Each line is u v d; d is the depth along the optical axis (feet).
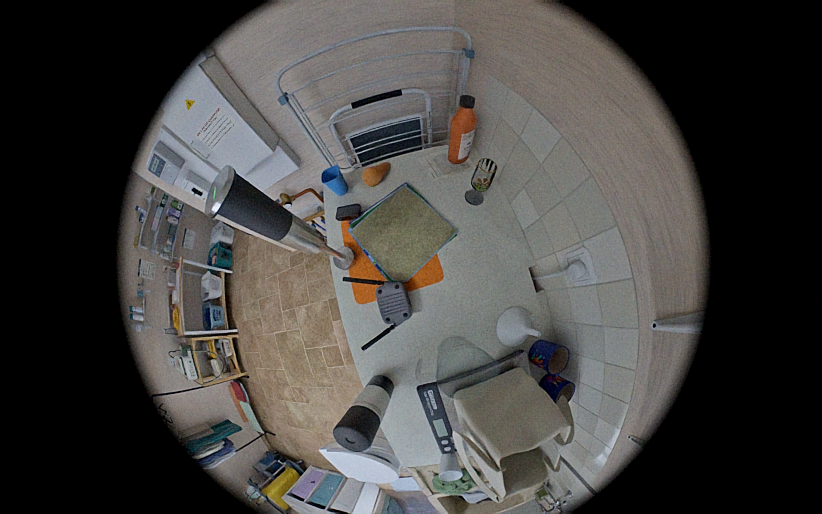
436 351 1.366
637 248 0.384
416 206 1.633
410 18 0.532
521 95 0.755
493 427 0.588
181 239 2.809
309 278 4.715
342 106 1.500
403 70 1.224
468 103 1.016
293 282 4.733
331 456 1.983
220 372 2.768
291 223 0.733
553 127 0.675
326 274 4.696
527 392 0.749
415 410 1.241
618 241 0.512
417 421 1.207
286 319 4.484
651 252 0.286
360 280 1.338
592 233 0.710
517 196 1.428
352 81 1.208
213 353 2.799
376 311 1.482
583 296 0.875
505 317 1.325
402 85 1.437
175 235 2.287
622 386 0.346
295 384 3.970
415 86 1.483
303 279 4.724
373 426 0.693
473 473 0.599
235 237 5.527
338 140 1.902
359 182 1.805
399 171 1.792
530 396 0.697
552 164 0.854
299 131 1.573
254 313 4.612
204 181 1.083
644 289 0.343
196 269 3.644
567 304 1.070
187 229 3.173
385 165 1.700
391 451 2.175
